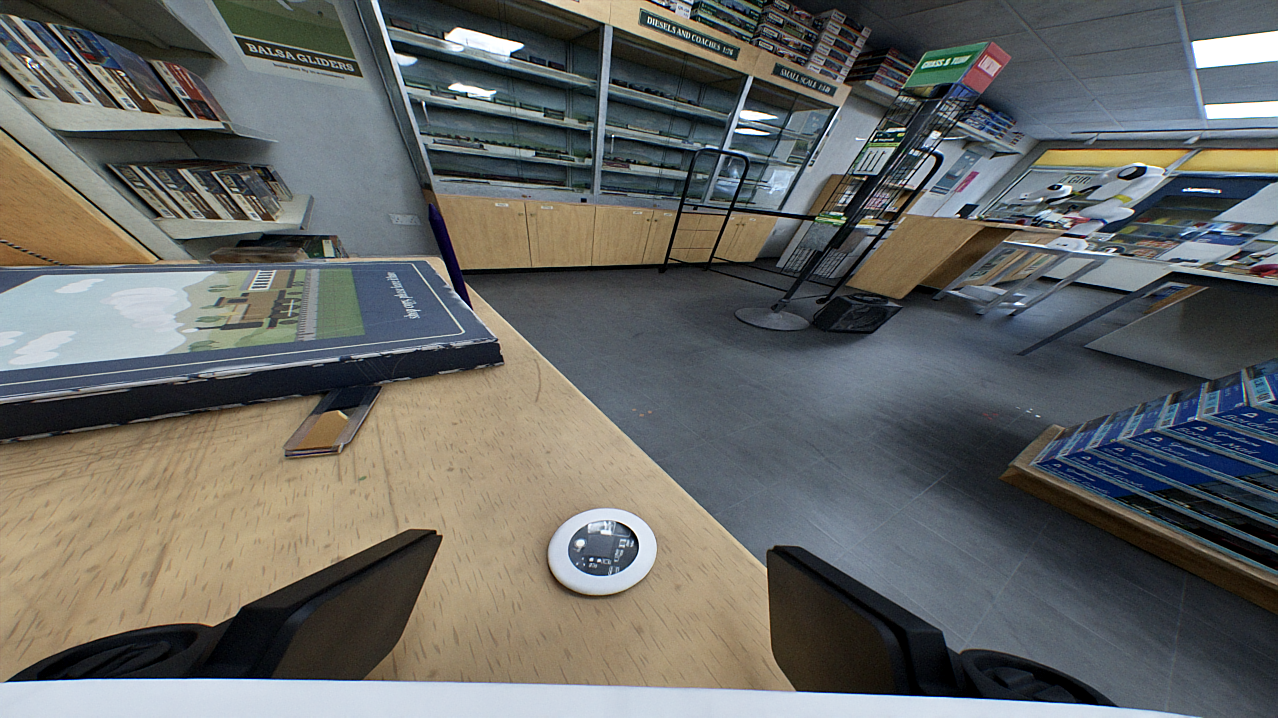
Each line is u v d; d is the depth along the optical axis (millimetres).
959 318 2472
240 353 144
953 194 4741
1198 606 683
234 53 1351
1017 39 2157
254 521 103
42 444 121
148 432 130
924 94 1178
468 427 150
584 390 1164
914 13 1993
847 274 2137
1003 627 612
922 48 2408
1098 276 4307
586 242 2405
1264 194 3695
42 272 200
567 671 79
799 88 2130
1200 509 702
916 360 1686
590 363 1338
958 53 990
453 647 81
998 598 658
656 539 111
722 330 1798
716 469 892
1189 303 1795
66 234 261
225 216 1010
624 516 111
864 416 1188
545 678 78
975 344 1989
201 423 137
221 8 1259
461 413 158
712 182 2442
